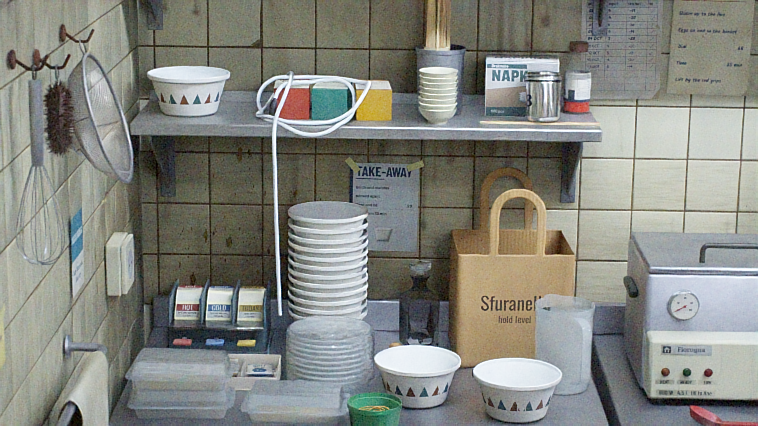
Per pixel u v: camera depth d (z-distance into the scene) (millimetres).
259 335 3106
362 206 3147
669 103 3174
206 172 3220
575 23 3141
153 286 3275
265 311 3104
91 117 2375
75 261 2564
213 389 2775
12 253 2167
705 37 3139
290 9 3143
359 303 3129
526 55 3107
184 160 3215
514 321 3044
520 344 3055
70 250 2547
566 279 3028
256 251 3255
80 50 2604
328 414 2751
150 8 3095
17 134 2184
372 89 3001
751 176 3206
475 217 3232
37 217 2316
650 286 2887
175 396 2897
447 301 3254
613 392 2944
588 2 3127
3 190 2115
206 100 3008
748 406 2884
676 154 3197
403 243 3242
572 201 3215
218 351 3113
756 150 3193
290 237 3098
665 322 2900
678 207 3221
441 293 3270
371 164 3206
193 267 3264
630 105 3178
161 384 2775
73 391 2295
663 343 2852
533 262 3019
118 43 2947
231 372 2797
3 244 2119
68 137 2284
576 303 3252
